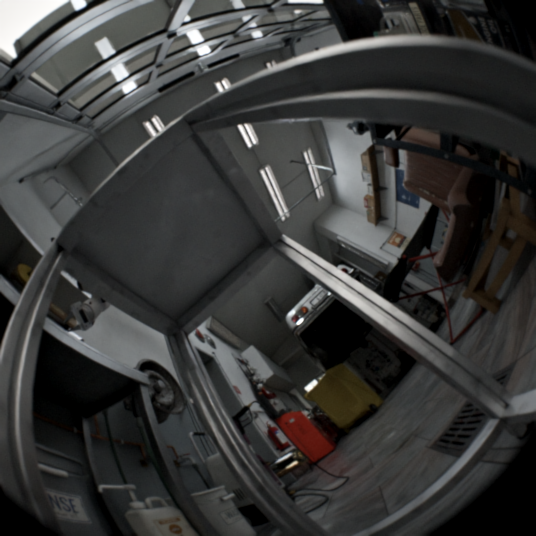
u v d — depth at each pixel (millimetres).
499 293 511
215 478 623
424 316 4091
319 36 2549
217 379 2559
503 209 324
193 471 700
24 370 87
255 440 1712
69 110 830
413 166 1118
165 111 3159
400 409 1085
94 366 504
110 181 294
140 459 553
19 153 747
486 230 703
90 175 2758
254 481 168
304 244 6162
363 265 5643
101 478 260
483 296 539
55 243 271
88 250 345
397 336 240
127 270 401
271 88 121
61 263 257
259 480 168
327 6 381
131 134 3013
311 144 4903
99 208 300
